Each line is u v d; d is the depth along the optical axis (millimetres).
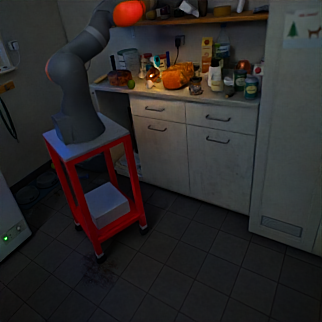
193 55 2007
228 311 1392
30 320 1490
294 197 1454
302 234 1543
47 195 2396
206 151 1732
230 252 1676
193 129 1703
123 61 2132
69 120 1392
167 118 1775
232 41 1805
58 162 1675
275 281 1488
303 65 1125
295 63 1138
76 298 1560
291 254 1610
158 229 1905
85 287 1610
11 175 2431
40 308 1539
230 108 1491
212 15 1686
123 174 2485
